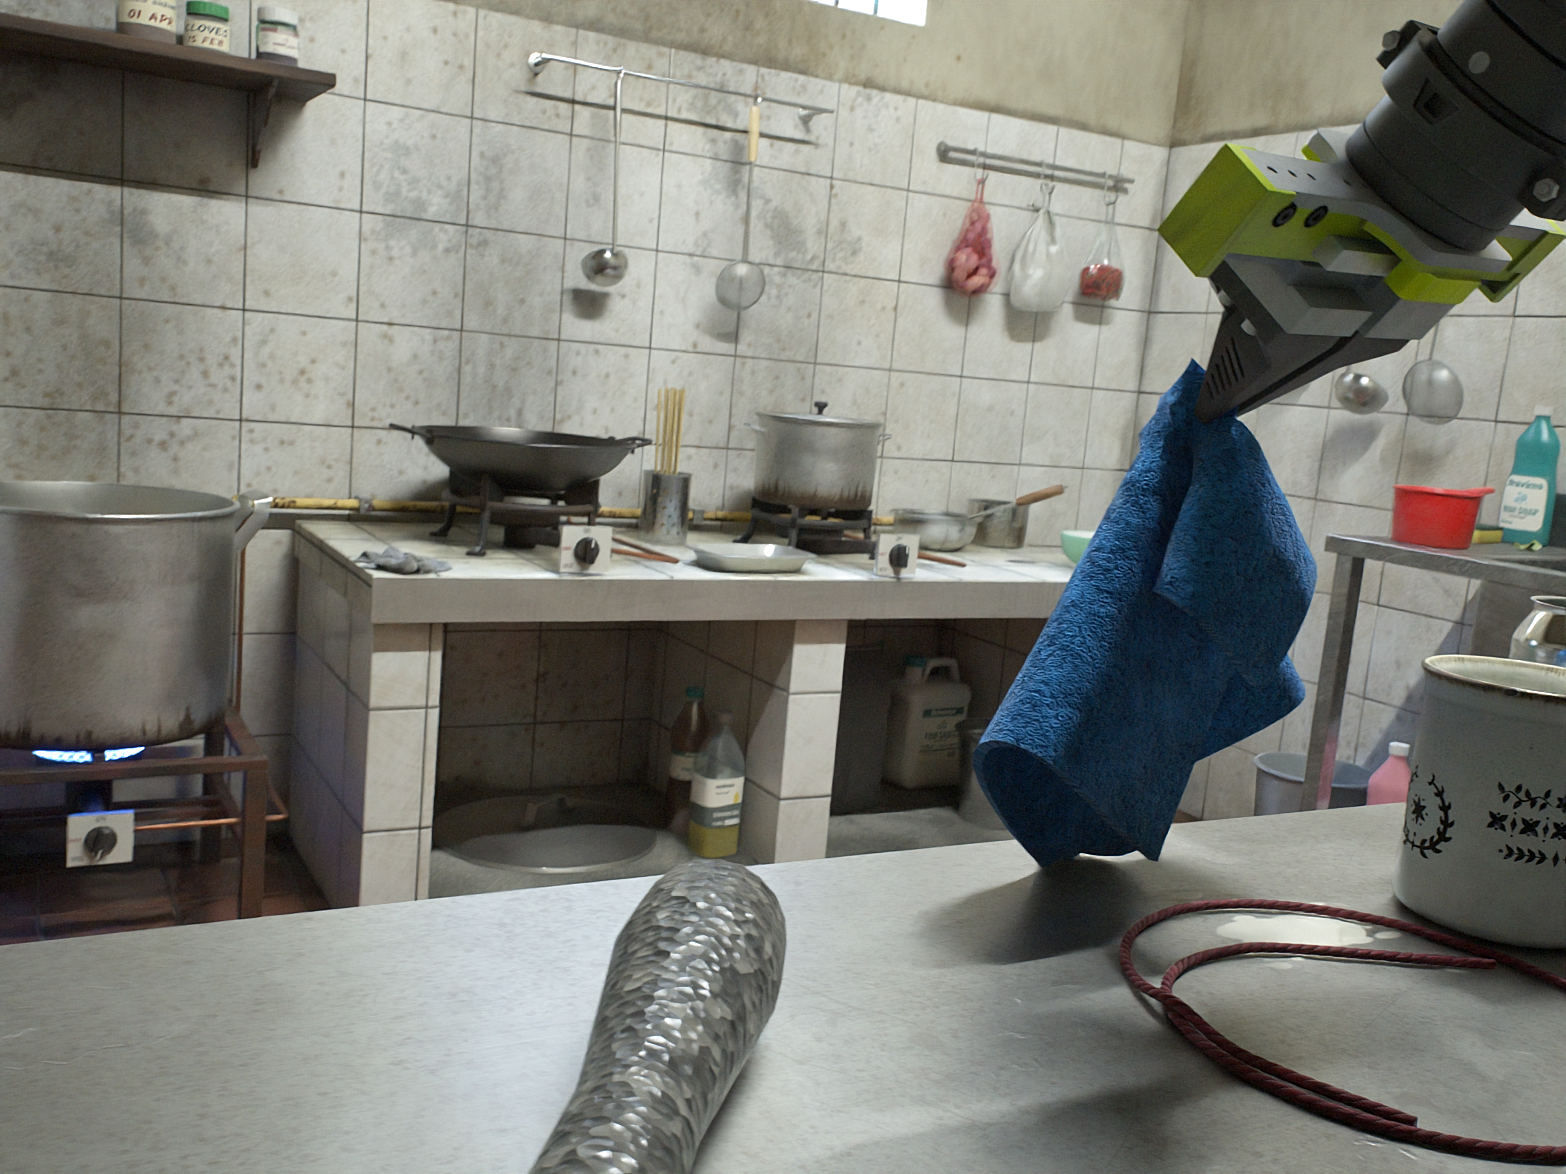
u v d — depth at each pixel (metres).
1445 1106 0.419
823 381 3.268
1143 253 3.642
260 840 2.286
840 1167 0.357
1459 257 0.459
